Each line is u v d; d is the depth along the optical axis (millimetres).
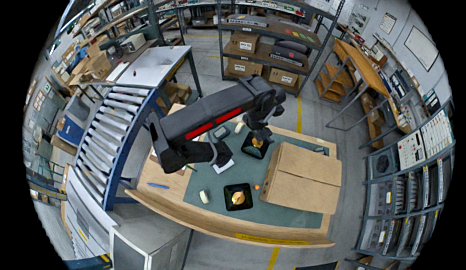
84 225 313
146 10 742
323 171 457
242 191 520
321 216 511
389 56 1115
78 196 395
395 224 473
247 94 260
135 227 516
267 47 1639
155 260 364
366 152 1585
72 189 397
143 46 1091
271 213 526
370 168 1309
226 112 246
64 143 953
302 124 1726
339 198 1306
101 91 1644
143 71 872
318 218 507
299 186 436
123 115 687
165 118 215
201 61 2213
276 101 325
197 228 415
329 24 3748
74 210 327
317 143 678
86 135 613
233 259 1021
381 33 1095
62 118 920
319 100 1941
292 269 937
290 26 1248
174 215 450
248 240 407
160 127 201
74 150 1246
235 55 1527
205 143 395
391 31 741
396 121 833
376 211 968
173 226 831
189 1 1986
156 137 268
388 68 1244
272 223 506
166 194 539
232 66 1808
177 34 2853
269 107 324
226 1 1953
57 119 1595
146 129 1521
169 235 649
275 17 3795
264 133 430
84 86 1920
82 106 1453
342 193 1332
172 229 766
